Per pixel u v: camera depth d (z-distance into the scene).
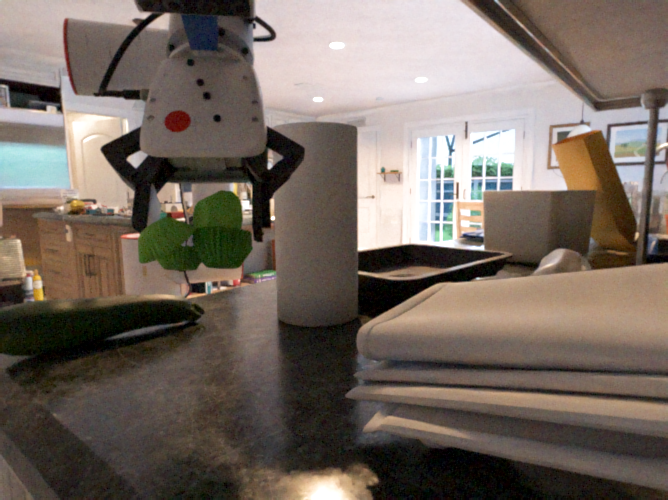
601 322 0.172
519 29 0.802
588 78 1.162
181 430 0.275
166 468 0.237
